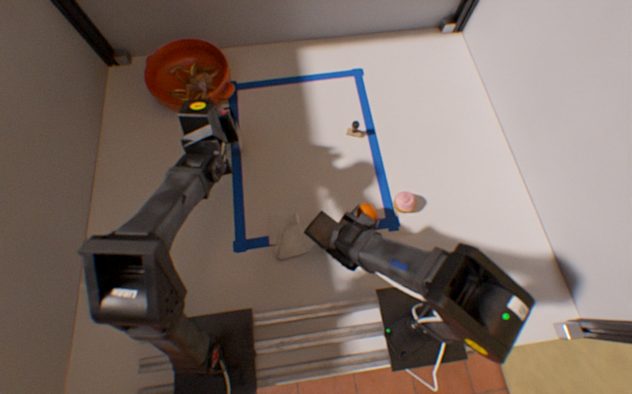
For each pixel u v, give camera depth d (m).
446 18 1.053
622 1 0.567
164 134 0.918
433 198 0.853
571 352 1.074
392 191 0.859
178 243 0.800
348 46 1.050
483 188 0.865
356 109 0.957
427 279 0.352
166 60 0.945
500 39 0.895
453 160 0.896
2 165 0.602
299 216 0.830
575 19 0.661
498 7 0.886
